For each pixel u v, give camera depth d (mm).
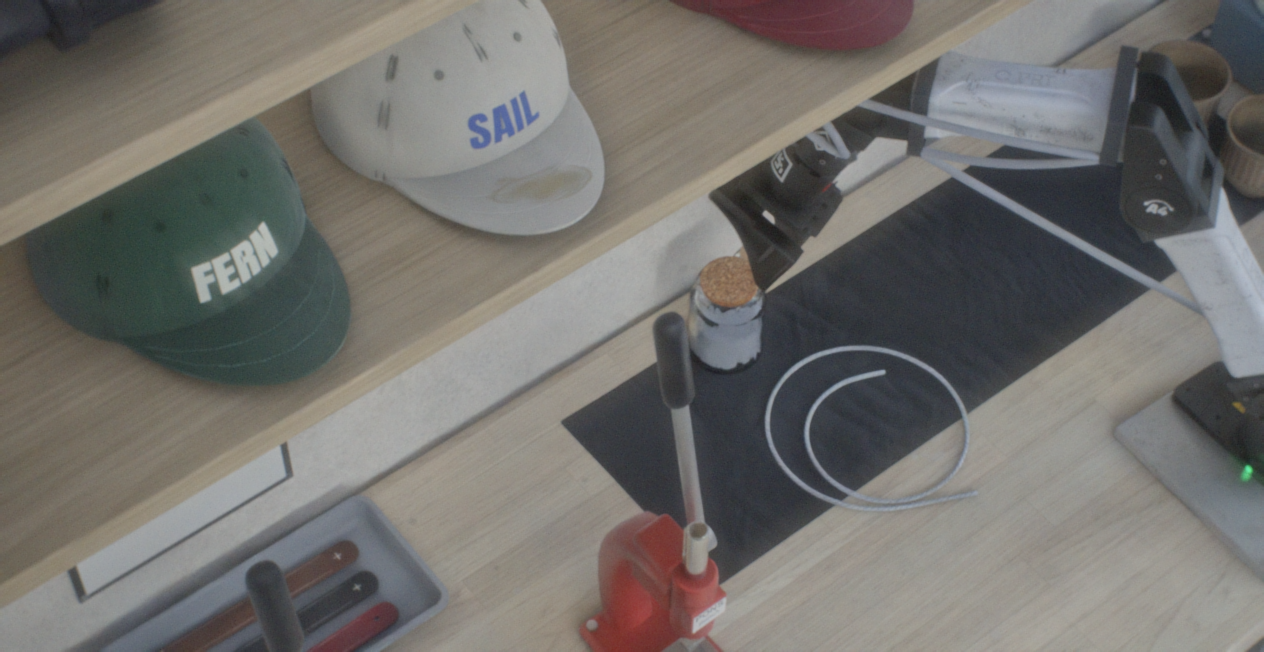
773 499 1985
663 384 1633
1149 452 2013
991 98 1744
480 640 1884
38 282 1397
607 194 1477
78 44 1052
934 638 1897
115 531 1307
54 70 1061
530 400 2050
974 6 1606
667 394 1637
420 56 1426
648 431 2030
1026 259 2177
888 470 2010
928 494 1990
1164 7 2420
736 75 1553
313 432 1887
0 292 1408
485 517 1965
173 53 1070
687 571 1700
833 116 1554
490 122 1447
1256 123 2237
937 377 2076
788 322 2117
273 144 1409
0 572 1274
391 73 1434
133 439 1337
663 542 1726
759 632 1896
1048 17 2293
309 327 1373
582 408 2045
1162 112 1711
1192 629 1910
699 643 1849
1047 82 1741
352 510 1946
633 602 1858
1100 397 2070
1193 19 2409
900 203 2222
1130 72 1731
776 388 2060
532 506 1974
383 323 1401
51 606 1798
